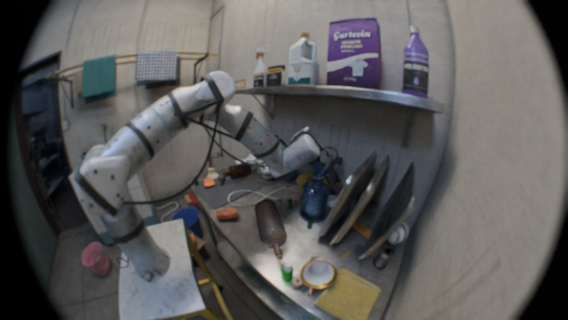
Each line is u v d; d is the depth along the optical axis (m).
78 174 0.105
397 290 0.316
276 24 0.838
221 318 0.329
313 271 0.373
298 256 0.447
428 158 0.500
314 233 0.547
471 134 0.219
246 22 1.020
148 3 0.748
